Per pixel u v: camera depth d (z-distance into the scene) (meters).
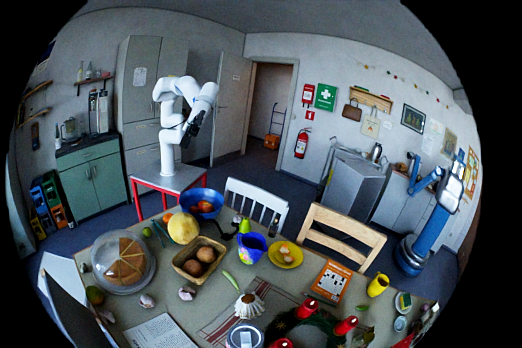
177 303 0.508
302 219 2.244
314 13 1.424
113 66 1.476
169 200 2.246
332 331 0.390
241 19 2.098
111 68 1.469
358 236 0.708
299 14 1.579
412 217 1.743
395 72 1.633
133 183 1.176
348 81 2.192
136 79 1.489
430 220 1.164
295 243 0.858
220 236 0.849
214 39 2.429
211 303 0.536
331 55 2.174
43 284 0.372
